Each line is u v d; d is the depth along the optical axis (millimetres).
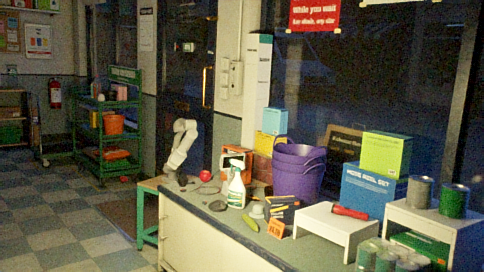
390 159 1980
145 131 4386
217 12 3182
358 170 2111
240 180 2289
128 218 3552
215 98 3297
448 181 1979
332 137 3445
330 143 3452
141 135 4375
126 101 4207
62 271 2700
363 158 2086
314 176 2221
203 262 2328
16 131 5582
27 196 3950
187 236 2451
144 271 2744
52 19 5862
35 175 4568
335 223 1825
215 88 3286
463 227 1558
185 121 2550
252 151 2680
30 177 4494
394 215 1738
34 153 5140
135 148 4630
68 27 6007
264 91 2852
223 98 3173
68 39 6036
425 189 1700
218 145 3317
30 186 4221
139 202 2930
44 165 4835
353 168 2137
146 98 4302
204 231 2293
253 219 2171
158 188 2620
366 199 2083
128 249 3026
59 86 5933
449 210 1634
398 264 1461
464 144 1973
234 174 2491
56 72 6020
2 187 4156
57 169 4819
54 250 2963
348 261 1762
